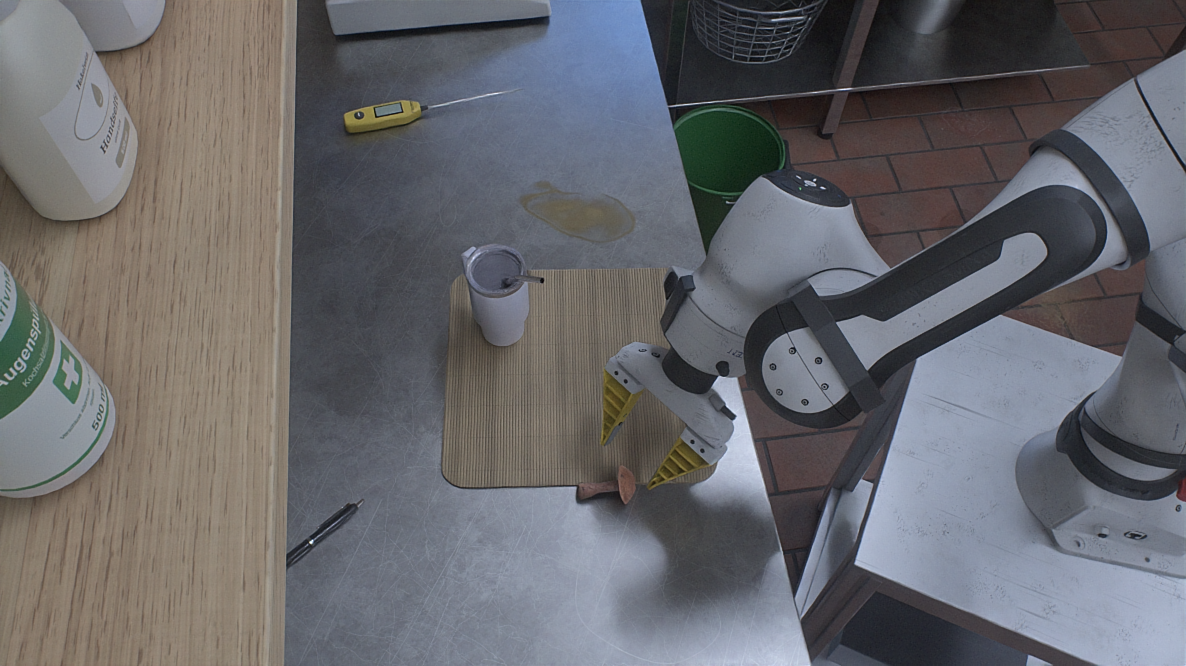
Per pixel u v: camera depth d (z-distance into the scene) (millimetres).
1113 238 616
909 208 2337
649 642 906
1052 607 1099
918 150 2437
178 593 436
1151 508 1065
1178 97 597
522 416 1025
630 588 933
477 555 948
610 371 924
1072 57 2371
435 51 1318
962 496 1168
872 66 2346
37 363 405
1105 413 1012
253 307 517
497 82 1288
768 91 2298
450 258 1136
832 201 753
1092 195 613
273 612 438
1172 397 965
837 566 1716
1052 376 1257
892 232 2300
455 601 924
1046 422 1222
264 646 425
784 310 699
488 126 1246
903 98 2530
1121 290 2218
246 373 496
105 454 472
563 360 1062
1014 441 1208
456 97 1273
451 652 899
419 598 925
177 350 503
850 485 1773
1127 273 2243
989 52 2377
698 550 953
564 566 943
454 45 1324
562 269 1129
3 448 414
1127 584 1114
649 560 948
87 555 445
